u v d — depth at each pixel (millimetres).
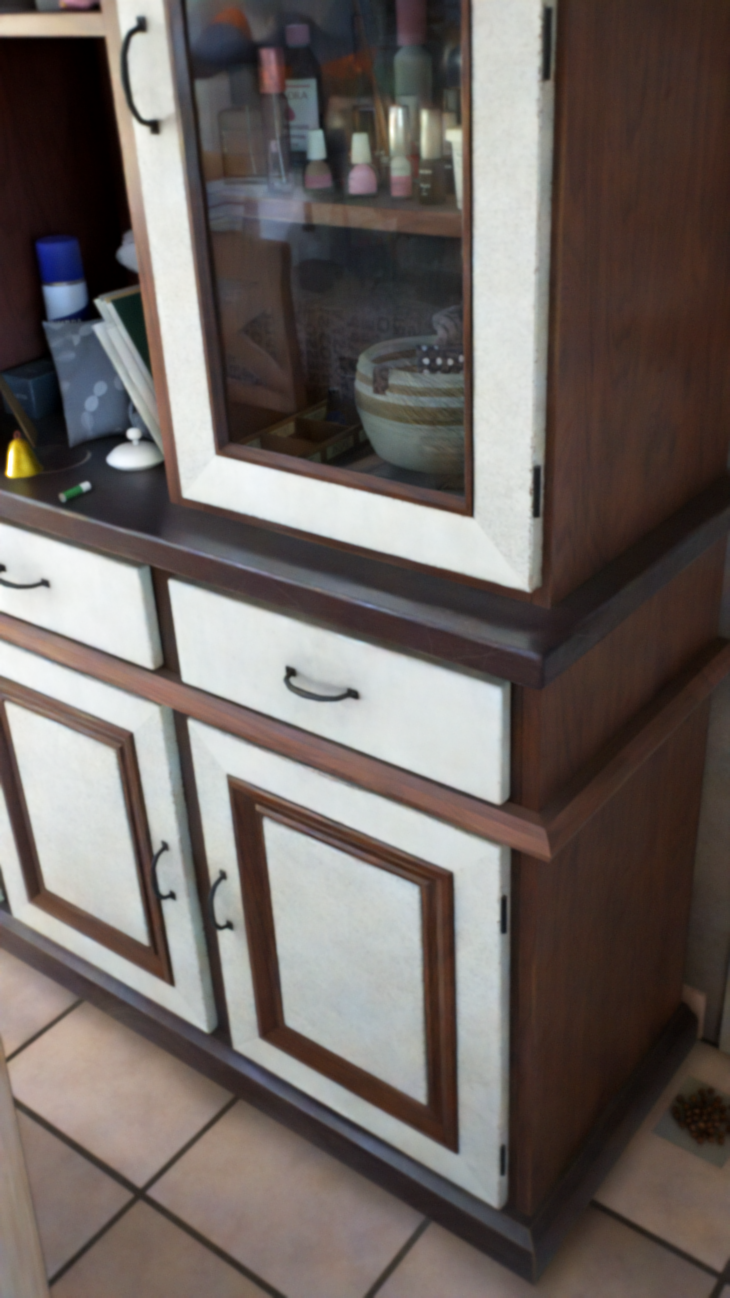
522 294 1011
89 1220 1631
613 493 1200
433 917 1381
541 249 991
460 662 1141
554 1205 1548
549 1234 1525
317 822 1420
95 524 1401
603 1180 1642
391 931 1432
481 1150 1498
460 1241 1578
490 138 972
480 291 1034
